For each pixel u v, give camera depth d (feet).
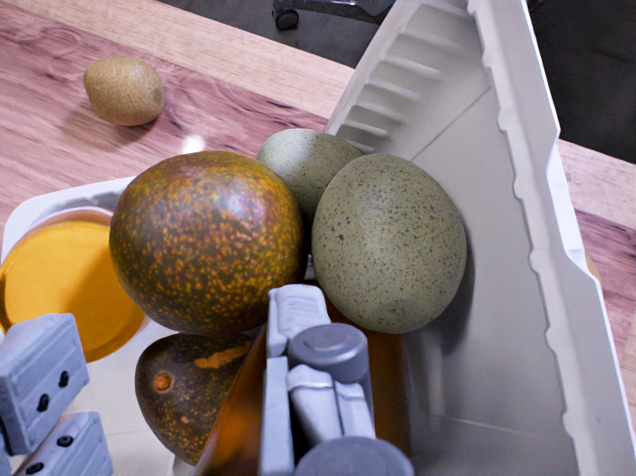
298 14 4.457
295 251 0.576
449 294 0.552
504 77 0.402
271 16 4.466
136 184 0.544
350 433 0.235
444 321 0.681
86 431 0.395
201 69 1.181
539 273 0.365
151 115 1.079
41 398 0.335
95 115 1.157
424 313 0.542
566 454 0.466
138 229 0.514
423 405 0.756
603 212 1.052
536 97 0.359
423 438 0.746
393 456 0.196
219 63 1.182
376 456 0.195
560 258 0.344
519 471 0.530
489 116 0.559
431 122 0.682
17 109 1.171
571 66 4.203
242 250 0.518
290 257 0.567
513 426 0.546
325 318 0.352
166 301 0.530
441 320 0.689
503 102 0.398
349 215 0.547
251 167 0.571
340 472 0.190
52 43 1.209
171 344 0.778
